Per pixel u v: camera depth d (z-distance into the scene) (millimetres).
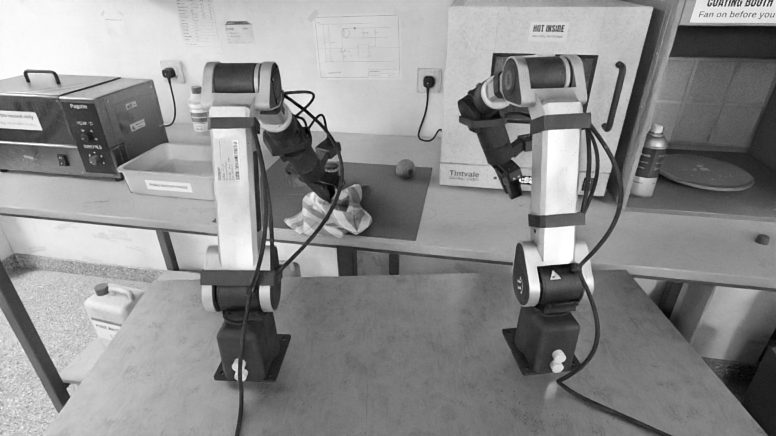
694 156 1283
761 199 1111
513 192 949
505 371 635
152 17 1559
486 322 724
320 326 718
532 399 594
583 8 935
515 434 549
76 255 2313
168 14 1543
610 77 988
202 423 565
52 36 1749
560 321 602
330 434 551
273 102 599
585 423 562
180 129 1669
